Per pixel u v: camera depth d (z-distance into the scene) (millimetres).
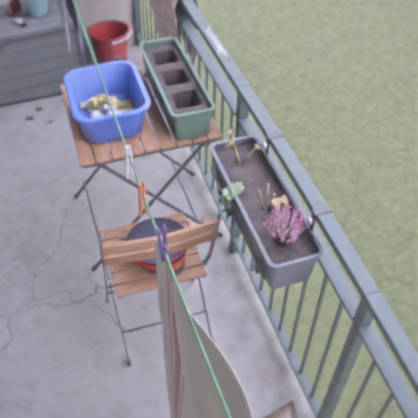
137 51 4332
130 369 2574
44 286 2874
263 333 2709
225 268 2967
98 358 2608
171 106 2463
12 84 3755
